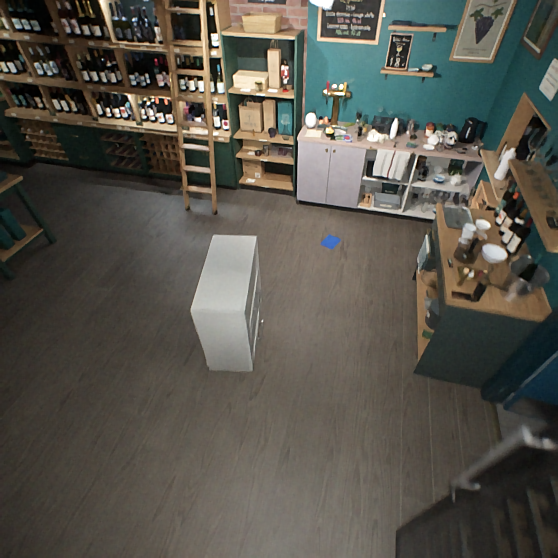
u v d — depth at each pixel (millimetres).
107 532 1964
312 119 3713
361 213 4198
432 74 3280
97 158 4684
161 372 2674
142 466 2201
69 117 4383
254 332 2747
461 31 3132
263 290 3292
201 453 2258
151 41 3585
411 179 3687
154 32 3778
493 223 2584
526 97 2700
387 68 3429
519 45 3079
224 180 4429
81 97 4370
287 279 3397
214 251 2546
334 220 4093
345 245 3768
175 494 2093
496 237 2464
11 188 3226
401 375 2665
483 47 3173
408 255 3658
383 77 3545
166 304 3163
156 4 3307
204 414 2442
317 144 3654
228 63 3571
